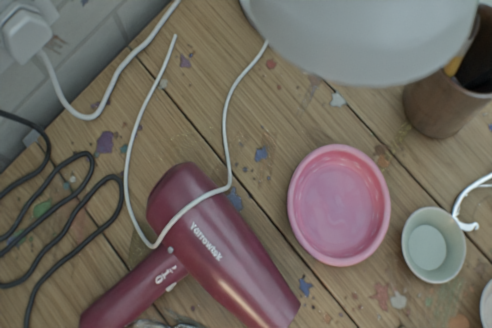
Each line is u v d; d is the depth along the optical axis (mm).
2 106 587
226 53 644
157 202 516
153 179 607
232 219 522
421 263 566
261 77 634
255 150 611
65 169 615
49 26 514
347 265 545
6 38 455
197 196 516
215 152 616
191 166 537
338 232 574
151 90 630
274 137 614
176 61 644
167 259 530
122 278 546
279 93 628
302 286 570
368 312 560
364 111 618
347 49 236
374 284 567
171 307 570
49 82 627
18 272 586
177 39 651
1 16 452
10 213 604
